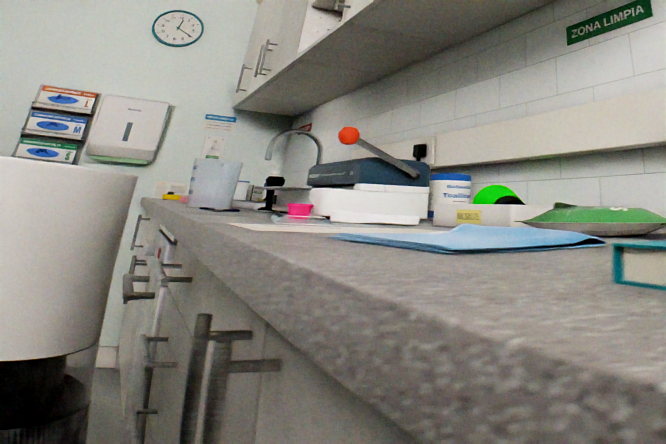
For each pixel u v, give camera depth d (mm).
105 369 1865
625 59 931
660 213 760
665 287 167
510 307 139
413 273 209
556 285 182
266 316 241
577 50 1049
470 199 1089
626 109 833
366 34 1422
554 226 530
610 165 876
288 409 280
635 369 80
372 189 894
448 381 113
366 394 140
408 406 121
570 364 87
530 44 1191
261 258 278
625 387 76
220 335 372
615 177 858
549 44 1132
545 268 238
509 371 98
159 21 2693
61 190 396
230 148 2599
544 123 992
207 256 422
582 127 903
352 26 1364
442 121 1415
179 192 2204
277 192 1083
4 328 324
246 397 351
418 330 130
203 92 2659
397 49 1545
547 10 1178
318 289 196
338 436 220
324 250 296
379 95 1854
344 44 1515
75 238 396
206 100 2648
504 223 638
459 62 1442
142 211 2274
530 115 1106
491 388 100
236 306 448
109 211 438
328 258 253
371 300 157
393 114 1701
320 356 175
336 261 242
